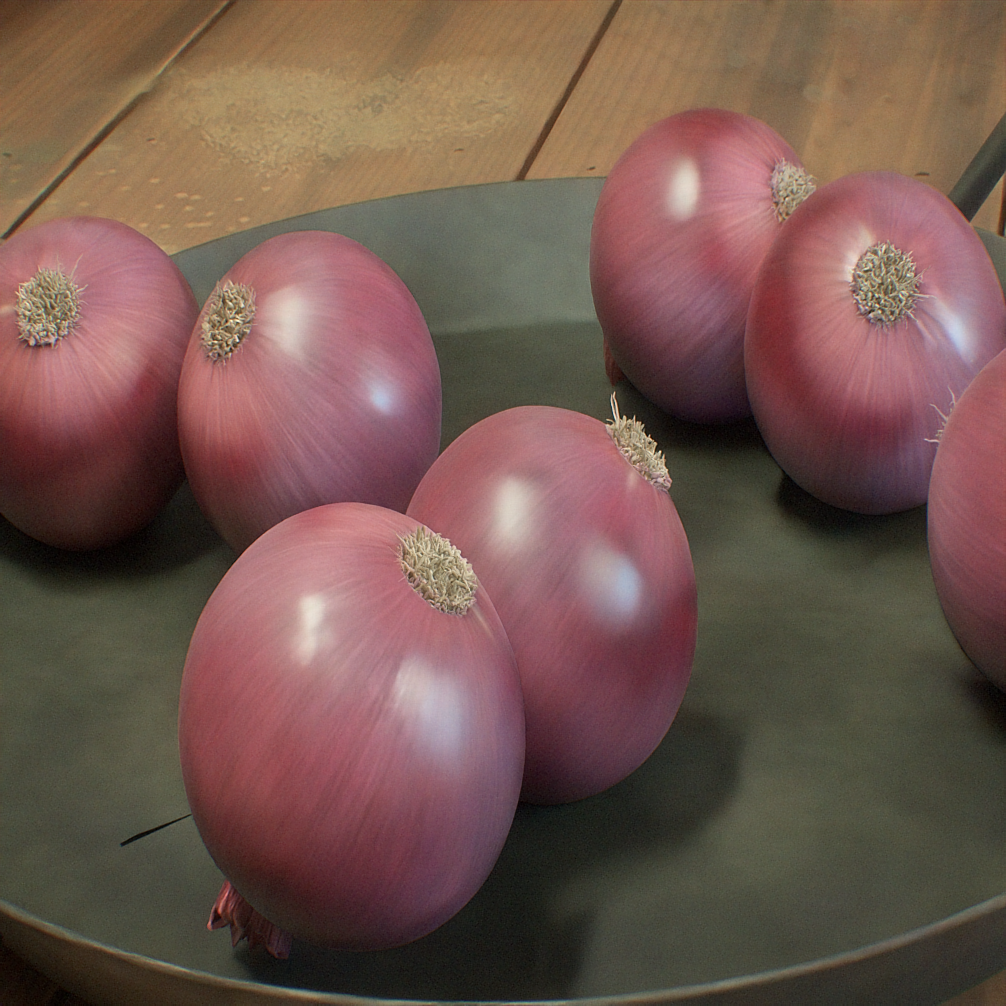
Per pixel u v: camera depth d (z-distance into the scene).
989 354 0.670
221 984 0.486
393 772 0.492
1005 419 0.578
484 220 0.832
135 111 1.037
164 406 0.683
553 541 0.550
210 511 0.669
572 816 0.588
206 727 0.502
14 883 0.579
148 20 1.142
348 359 0.649
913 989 0.506
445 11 1.126
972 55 1.032
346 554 0.504
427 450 0.669
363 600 0.498
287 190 0.950
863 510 0.687
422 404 0.664
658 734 0.575
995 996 0.528
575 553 0.550
